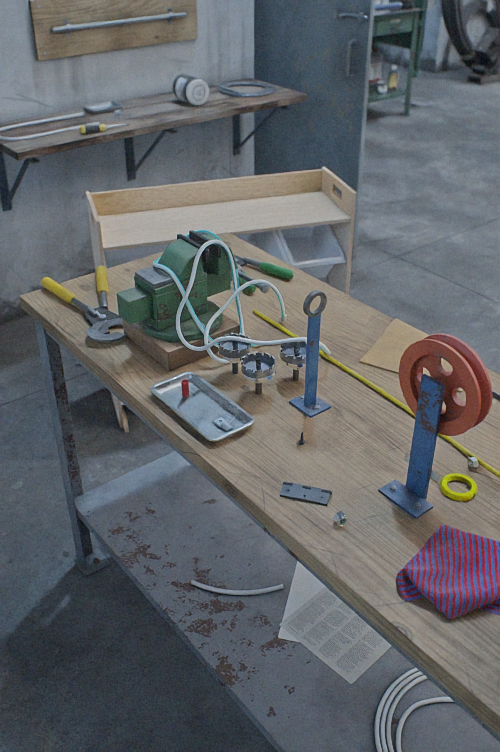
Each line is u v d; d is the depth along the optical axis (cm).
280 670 164.3
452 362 106.1
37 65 299.9
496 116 630.4
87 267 355.3
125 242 241.0
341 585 106.2
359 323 165.5
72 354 167.0
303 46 357.3
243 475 124.0
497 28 726.9
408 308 351.0
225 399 139.1
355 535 112.7
